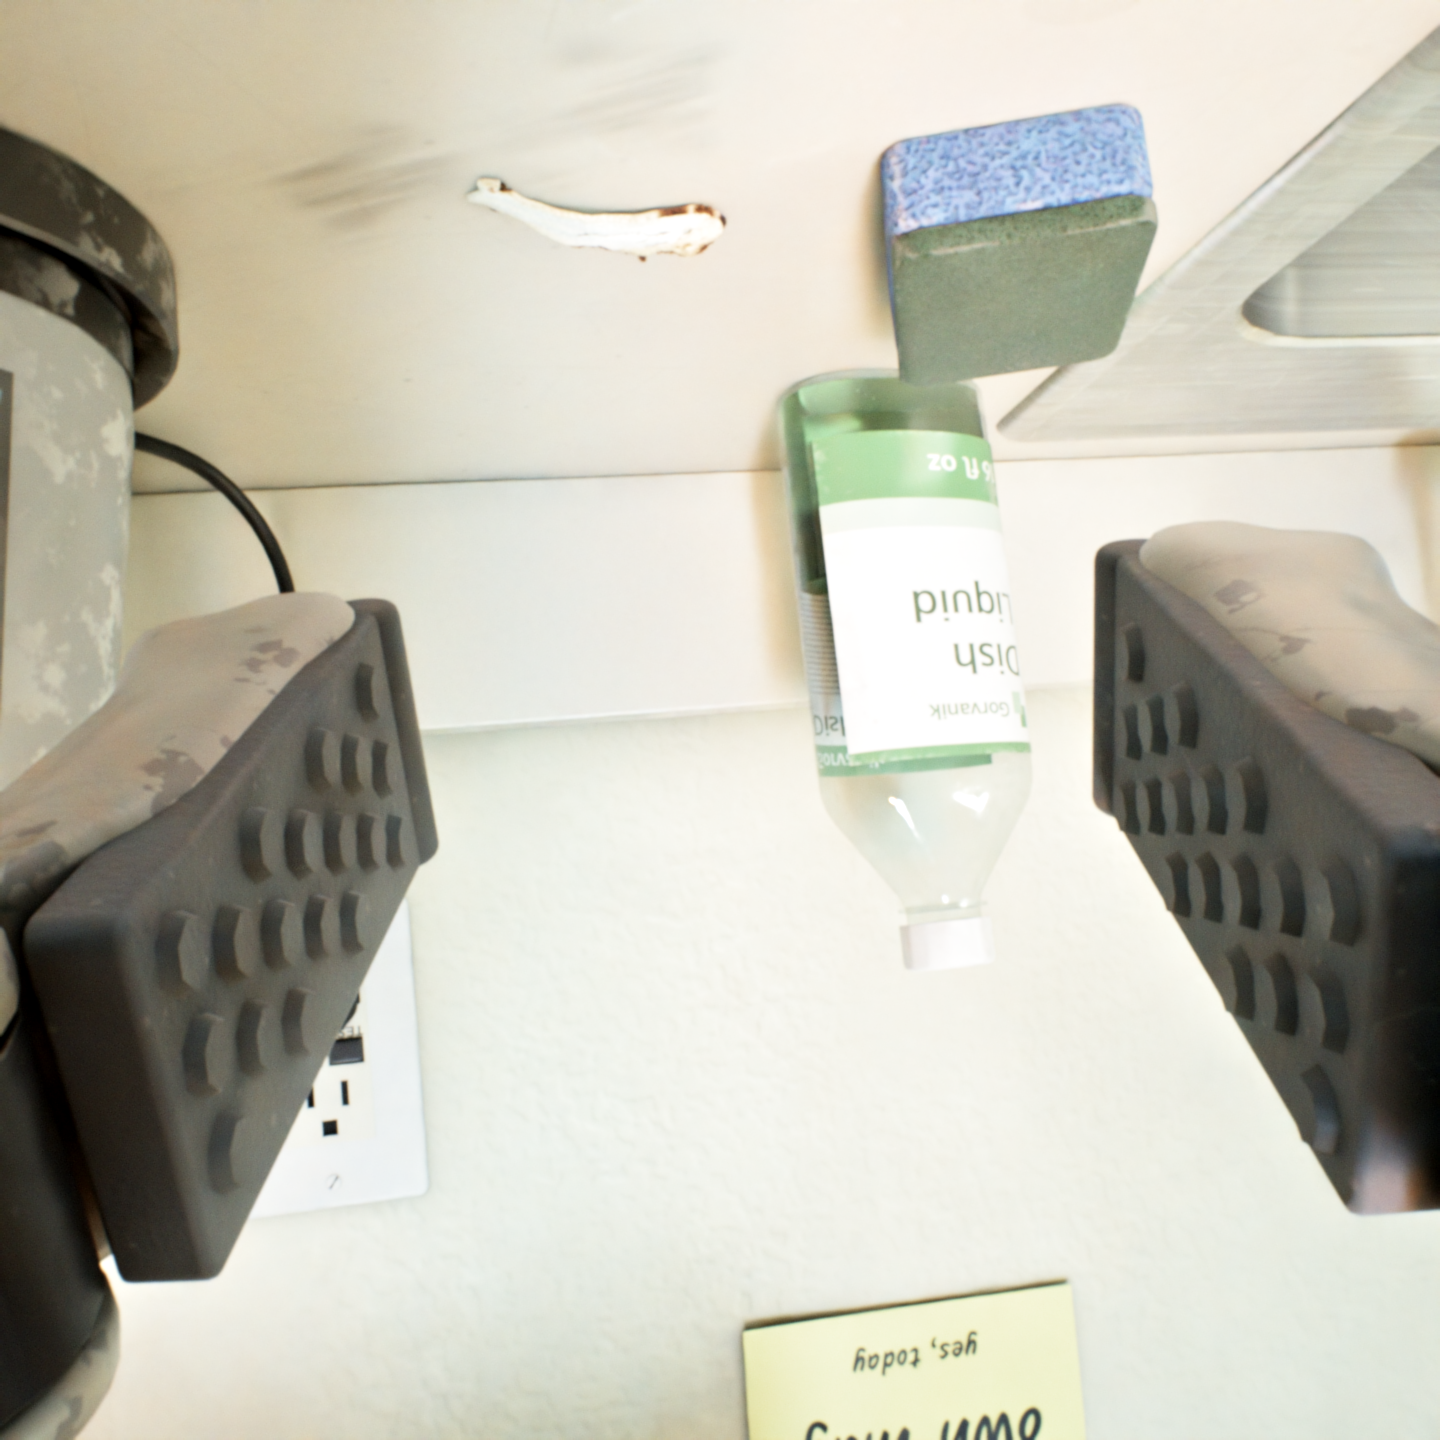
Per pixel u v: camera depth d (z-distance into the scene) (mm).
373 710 74
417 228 388
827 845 628
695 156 367
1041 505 652
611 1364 578
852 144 369
